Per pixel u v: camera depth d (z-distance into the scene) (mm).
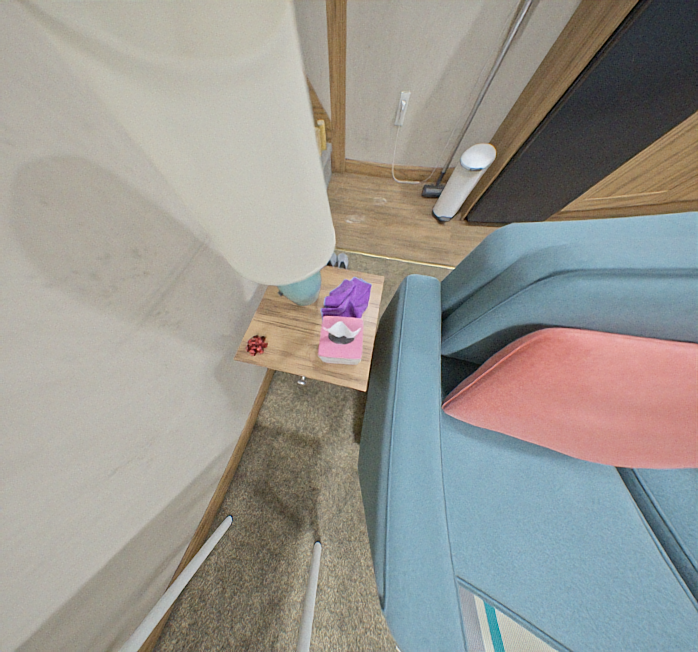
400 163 1626
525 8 1090
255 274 301
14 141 277
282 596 751
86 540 436
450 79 1291
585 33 1032
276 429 927
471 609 748
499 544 482
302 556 776
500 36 1199
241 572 771
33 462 336
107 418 382
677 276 293
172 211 399
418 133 1470
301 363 483
